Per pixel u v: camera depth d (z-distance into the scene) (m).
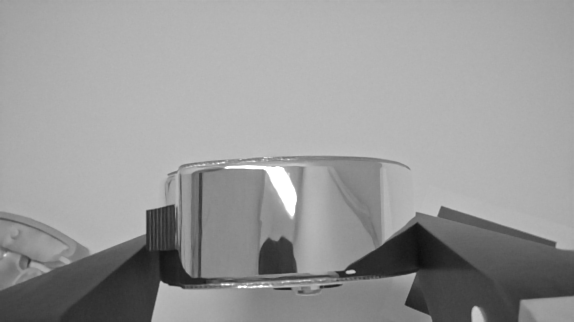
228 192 0.088
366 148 0.195
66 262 0.204
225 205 0.088
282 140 0.207
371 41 0.218
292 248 0.086
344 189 0.090
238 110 0.221
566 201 0.165
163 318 0.186
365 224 0.091
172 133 0.226
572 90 0.182
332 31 0.227
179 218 0.091
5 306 0.074
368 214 0.092
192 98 0.232
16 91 0.271
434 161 0.184
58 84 0.264
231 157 0.211
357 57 0.216
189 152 0.218
